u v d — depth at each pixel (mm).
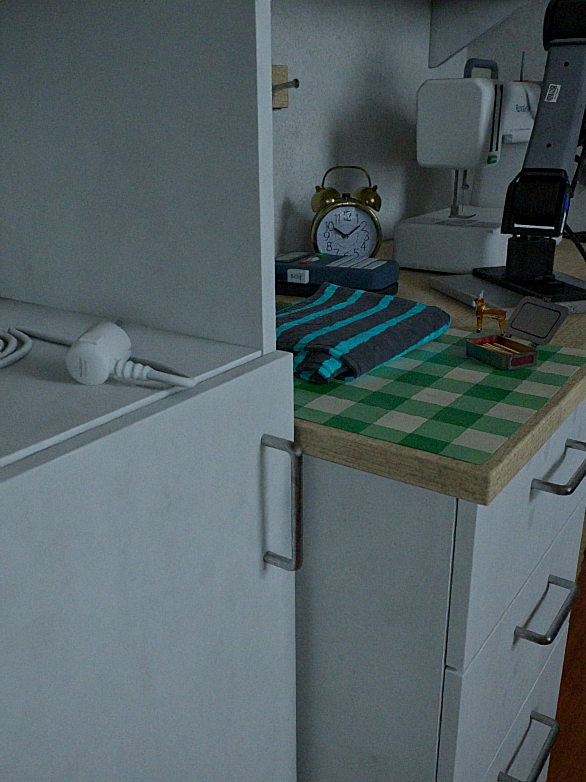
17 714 452
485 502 572
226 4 546
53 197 713
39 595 448
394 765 724
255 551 635
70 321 710
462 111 1125
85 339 532
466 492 578
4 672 437
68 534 458
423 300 1067
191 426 534
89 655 493
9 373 571
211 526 577
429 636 653
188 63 580
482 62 1263
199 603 583
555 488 699
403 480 608
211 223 613
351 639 707
